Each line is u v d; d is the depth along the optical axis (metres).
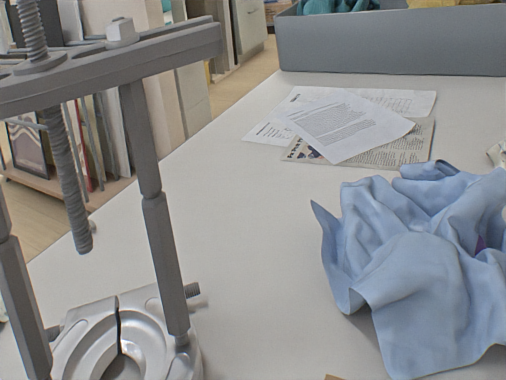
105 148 2.448
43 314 0.476
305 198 0.564
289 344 0.376
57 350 0.386
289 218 0.535
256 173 0.649
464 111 0.671
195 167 0.708
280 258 0.475
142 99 0.315
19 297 0.326
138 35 0.309
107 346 0.392
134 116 0.313
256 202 0.581
